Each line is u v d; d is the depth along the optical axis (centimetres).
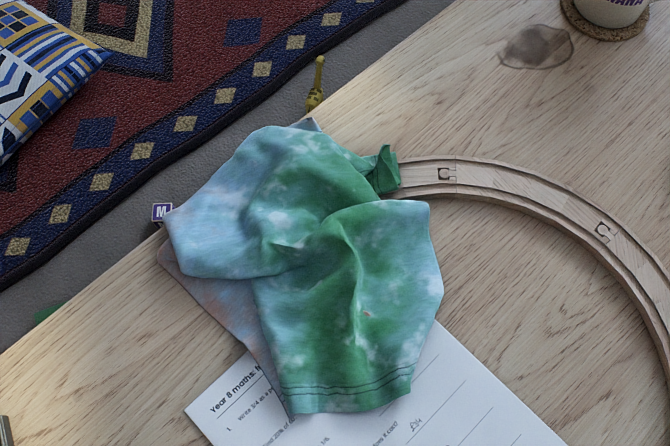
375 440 49.0
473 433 49.1
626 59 63.3
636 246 54.4
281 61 115.4
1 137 101.2
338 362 49.8
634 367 51.2
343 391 49.4
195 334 52.7
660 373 51.0
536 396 50.4
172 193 106.3
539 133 59.9
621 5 60.3
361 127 60.4
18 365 51.8
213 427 49.5
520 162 58.7
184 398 50.7
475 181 56.7
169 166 108.4
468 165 57.6
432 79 62.4
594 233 54.6
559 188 56.6
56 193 105.7
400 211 53.9
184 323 53.1
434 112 60.9
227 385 50.8
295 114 112.1
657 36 64.4
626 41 64.2
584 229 54.9
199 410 50.0
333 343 50.6
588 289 53.9
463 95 61.7
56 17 121.0
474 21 65.3
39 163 108.3
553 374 51.1
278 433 49.3
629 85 62.0
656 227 56.0
